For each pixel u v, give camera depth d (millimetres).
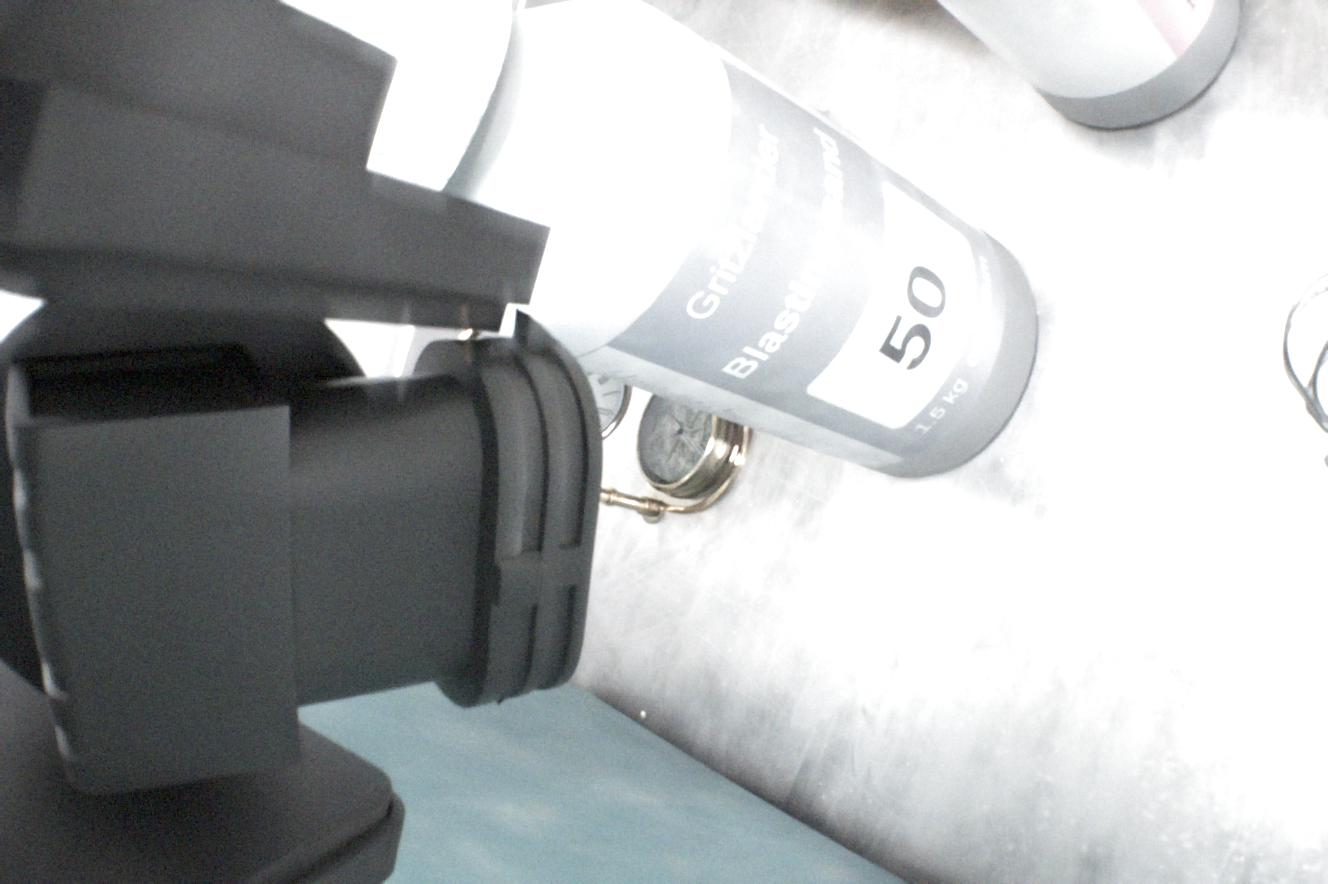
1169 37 248
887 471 326
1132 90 269
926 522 326
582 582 60
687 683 395
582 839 249
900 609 325
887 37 392
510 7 198
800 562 365
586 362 245
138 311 52
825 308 245
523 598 57
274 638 50
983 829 278
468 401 57
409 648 57
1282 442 234
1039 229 315
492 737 313
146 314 52
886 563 335
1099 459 280
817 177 236
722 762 369
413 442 54
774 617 368
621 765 325
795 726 347
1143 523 264
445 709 327
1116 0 235
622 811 280
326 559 52
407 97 183
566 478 58
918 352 269
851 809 318
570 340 232
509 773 284
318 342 59
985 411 298
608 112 203
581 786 292
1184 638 245
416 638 57
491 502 56
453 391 57
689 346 238
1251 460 241
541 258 59
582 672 448
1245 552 236
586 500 58
